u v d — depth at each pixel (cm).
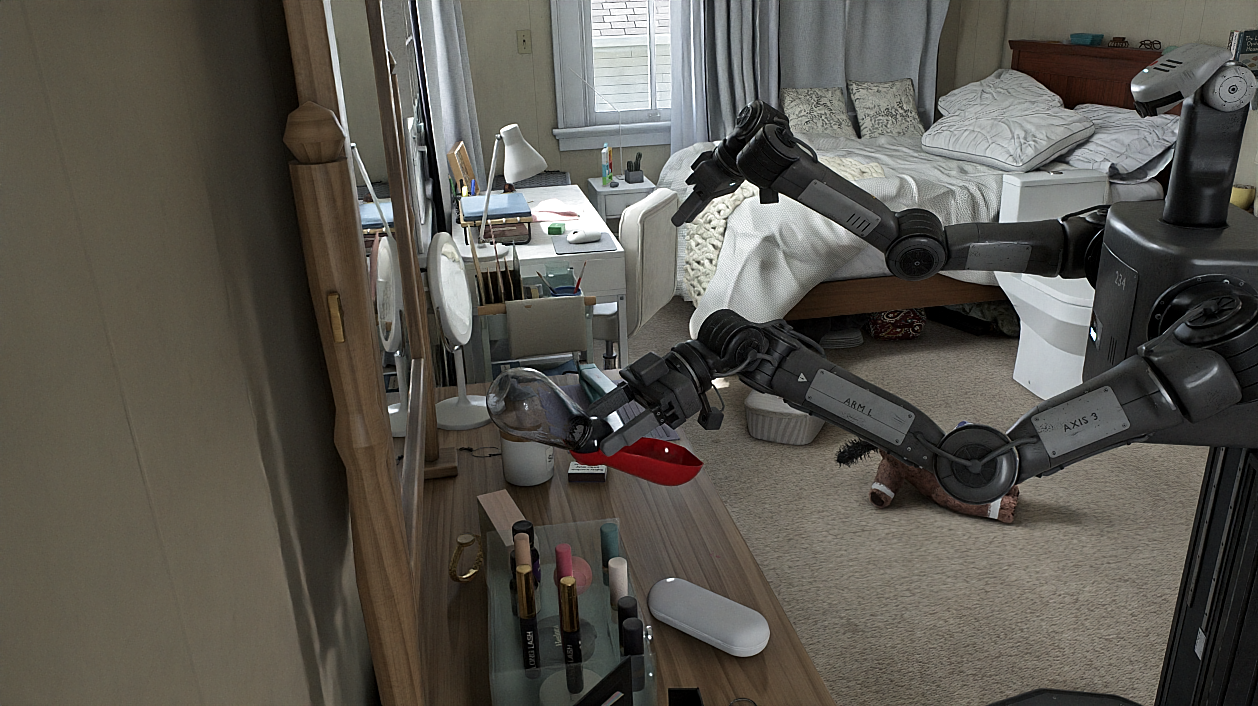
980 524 280.0
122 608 39.9
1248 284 108.3
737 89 498.5
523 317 236.4
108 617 38.4
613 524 100.8
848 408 116.1
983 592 249.1
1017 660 223.9
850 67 526.9
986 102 448.9
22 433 32.8
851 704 212.2
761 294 374.0
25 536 32.3
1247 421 115.1
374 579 70.8
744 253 372.0
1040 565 259.5
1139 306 116.8
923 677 219.6
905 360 402.5
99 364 40.1
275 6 91.1
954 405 358.4
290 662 69.5
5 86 34.2
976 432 109.2
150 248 48.0
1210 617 136.5
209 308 57.7
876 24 520.1
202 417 54.0
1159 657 223.1
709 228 388.7
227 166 65.8
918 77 534.7
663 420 110.9
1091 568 257.4
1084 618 237.6
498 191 381.2
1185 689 144.3
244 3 76.9
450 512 137.7
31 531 32.7
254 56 78.8
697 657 106.0
